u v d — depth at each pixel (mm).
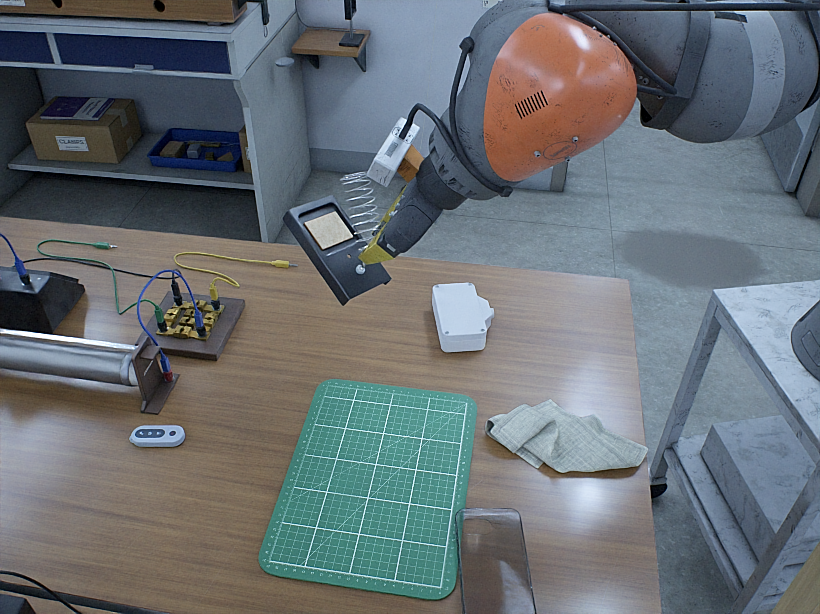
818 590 473
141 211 2795
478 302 1100
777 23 666
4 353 976
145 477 896
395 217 782
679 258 2595
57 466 906
